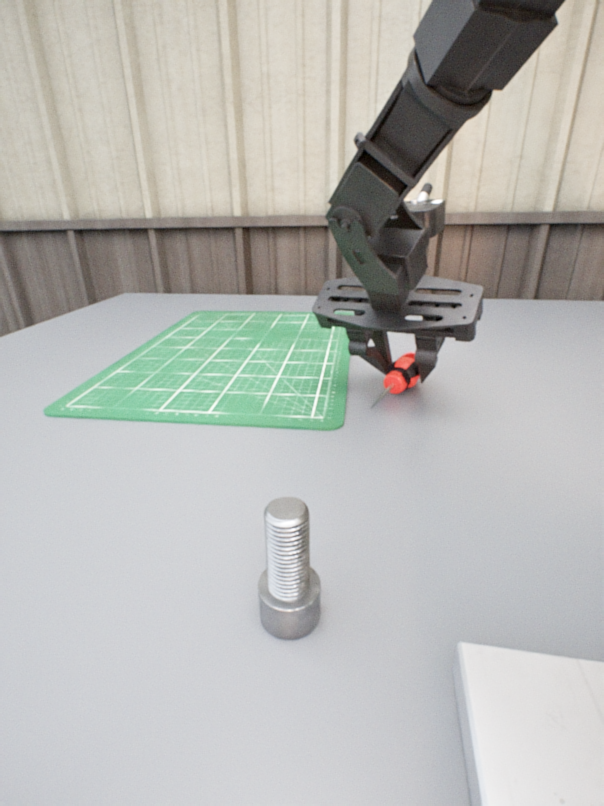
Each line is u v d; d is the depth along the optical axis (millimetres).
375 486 308
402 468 328
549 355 557
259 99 934
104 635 204
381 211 279
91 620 212
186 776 153
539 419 396
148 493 305
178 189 1041
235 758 158
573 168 887
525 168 902
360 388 470
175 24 902
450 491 301
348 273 1057
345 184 276
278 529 179
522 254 971
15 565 246
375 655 193
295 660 191
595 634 200
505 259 982
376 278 328
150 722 169
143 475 326
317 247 1044
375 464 334
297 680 183
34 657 195
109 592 227
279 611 193
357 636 201
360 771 153
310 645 198
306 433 381
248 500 296
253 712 172
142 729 167
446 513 280
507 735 146
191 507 290
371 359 449
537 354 561
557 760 139
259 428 391
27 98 1015
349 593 224
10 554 254
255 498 298
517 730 148
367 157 260
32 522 279
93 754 159
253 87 926
